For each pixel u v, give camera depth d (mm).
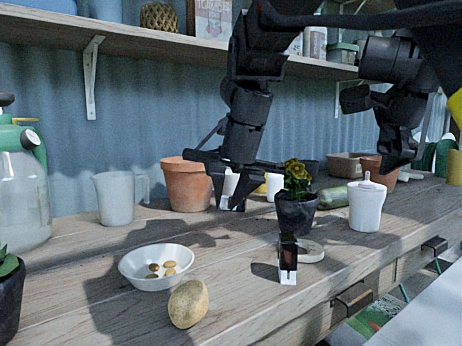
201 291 319
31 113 655
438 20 94
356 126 1426
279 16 209
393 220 650
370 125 1497
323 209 720
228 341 319
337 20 159
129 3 735
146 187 837
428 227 624
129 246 526
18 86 625
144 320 332
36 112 660
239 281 411
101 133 742
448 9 90
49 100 659
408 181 1050
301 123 1171
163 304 361
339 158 1091
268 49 341
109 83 732
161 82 824
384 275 597
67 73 683
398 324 297
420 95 416
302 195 564
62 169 697
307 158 1230
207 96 904
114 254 496
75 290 392
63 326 324
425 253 717
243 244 532
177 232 590
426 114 407
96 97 727
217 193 450
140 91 793
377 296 595
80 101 696
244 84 425
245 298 372
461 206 751
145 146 820
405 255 647
